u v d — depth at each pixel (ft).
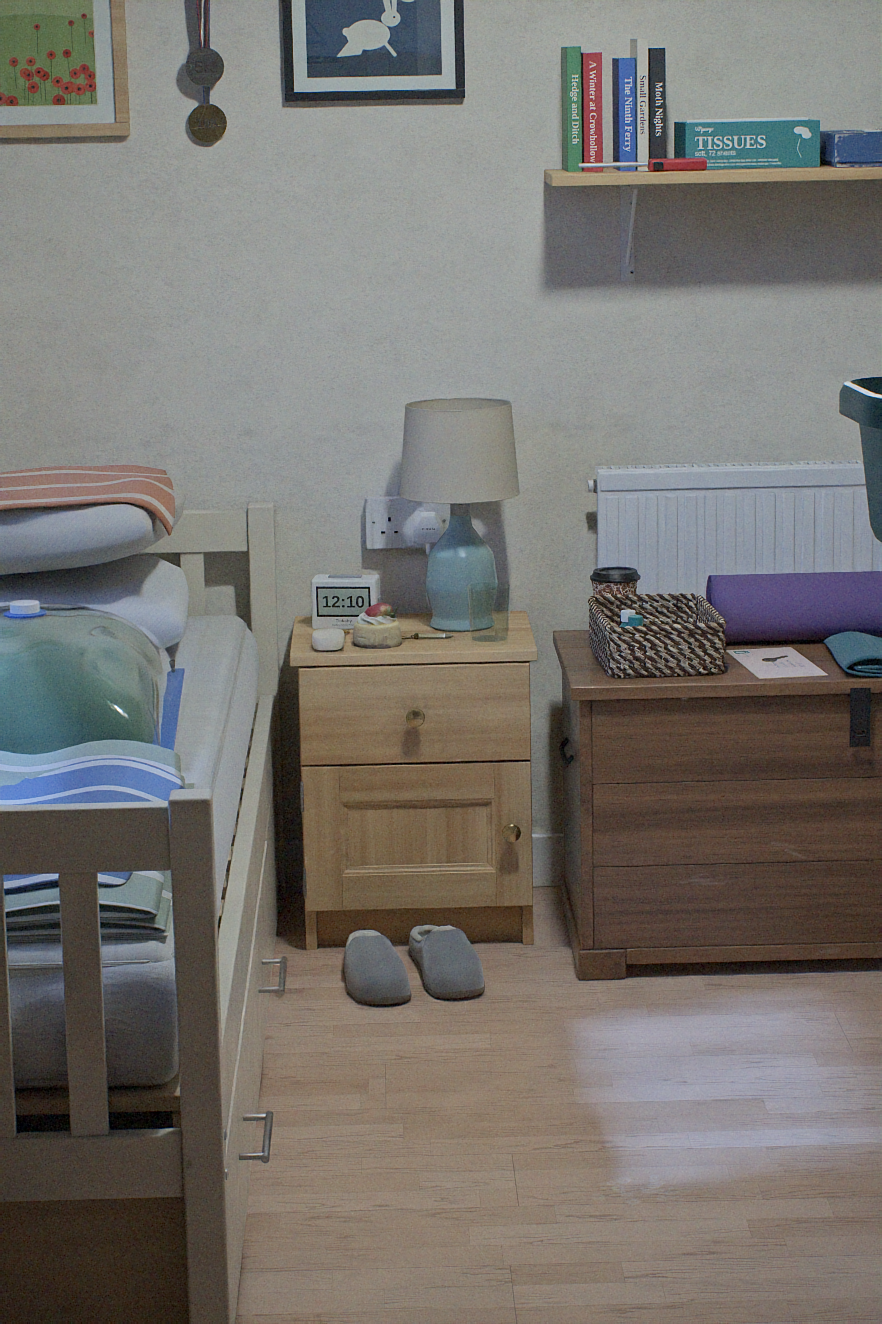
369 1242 11.682
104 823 9.698
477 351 15.983
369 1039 14.088
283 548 16.192
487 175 15.781
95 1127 9.943
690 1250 11.541
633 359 16.012
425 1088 13.406
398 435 16.072
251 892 12.907
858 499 15.941
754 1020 14.250
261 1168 12.482
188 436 16.046
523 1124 12.931
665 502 15.910
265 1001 13.917
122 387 15.980
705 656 14.717
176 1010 9.982
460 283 15.901
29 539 14.278
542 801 16.536
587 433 16.093
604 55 15.659
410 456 15.462
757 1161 12.448
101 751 11.907
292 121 15.696
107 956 9.989
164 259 15.837
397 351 15.973
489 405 15.796
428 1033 14.157
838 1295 11.099
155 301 15.884
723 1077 13.470
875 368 16.053
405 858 15.371
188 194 15.766
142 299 15.880
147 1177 9.968
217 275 15.862
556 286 15.917
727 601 15.367
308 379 15.994
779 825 14.773
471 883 15.384
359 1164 12.504
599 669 14.951
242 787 14.263
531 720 16.434
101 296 15.872
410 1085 13.449
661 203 15.834
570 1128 12.872
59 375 15.958
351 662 15.139
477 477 15.345
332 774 15.239
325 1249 11.622
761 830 14.776
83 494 14.439
